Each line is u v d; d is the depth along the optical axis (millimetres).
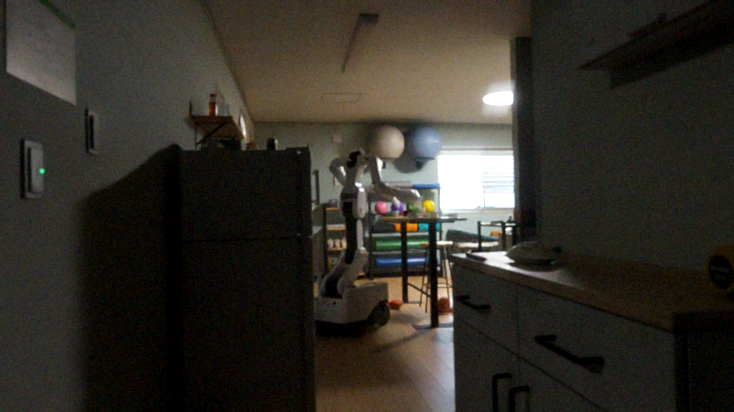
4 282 898
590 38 985
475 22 3555
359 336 3913
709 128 829
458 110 6710
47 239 1059
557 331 768
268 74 4765
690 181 871
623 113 1042
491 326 1024
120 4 1551
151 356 1812
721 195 809
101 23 1390
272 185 2101
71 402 1157
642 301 593
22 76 968
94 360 1295
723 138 803
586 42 998
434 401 2552
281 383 2089
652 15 816
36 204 1016
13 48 938
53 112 1097
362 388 2762
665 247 932
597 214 1137
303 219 2119
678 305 565
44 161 1053
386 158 7056
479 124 7783
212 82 3384
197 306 2041
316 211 7339
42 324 1031
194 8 2783
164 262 2022
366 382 2858
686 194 880
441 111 6753
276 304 2093
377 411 2441
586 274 839
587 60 996
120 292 1500
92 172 1306
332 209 7378
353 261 4191
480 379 1090
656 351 559
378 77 4961
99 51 1371
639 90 993
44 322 1039
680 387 534
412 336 3876
